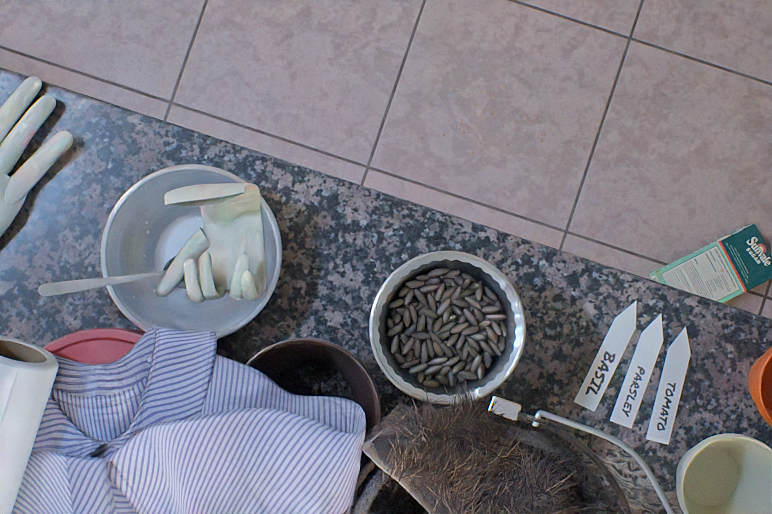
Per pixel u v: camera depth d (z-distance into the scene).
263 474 0.812
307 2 1.844
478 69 1.839
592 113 1.835
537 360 0.919
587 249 1.824
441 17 1.843
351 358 0.850
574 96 1.836
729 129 1.834
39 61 1.840
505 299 0.832
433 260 0.829
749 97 1.836
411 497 0.885
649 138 1.833
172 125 0.929
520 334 0.825
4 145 0.912
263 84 1.838
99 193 0.926
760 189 1.829
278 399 0.829
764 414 0.848
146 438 0.821
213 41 1.841
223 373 0.829
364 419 0.805
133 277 0.878
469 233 0.924
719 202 1.828
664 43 1.840
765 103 1.836
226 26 1.842
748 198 1.828
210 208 0.882
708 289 1.776
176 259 0.888
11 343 0.828
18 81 0.930
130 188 0.879
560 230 1.826
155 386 0.836
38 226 0.924
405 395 0.918
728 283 1.779
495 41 1.841
